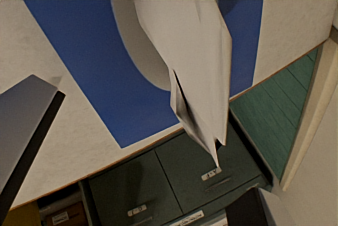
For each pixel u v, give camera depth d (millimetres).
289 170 862
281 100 691
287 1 279
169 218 1273
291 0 280
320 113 504
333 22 364
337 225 697
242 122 1313
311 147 647
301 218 1066
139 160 1520
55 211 1634
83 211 1567
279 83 654
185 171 1381
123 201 1416
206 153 1390
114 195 1455
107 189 1491
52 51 231
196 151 1419
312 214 887
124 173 1509
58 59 238
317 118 523
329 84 424
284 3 280
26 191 386
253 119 1075
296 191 959
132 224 1292
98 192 1500
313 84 468
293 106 631
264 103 843
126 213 1371
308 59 469
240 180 1241
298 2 286
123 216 1367
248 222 55
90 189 1644
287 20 301
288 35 322
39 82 57
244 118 1228
